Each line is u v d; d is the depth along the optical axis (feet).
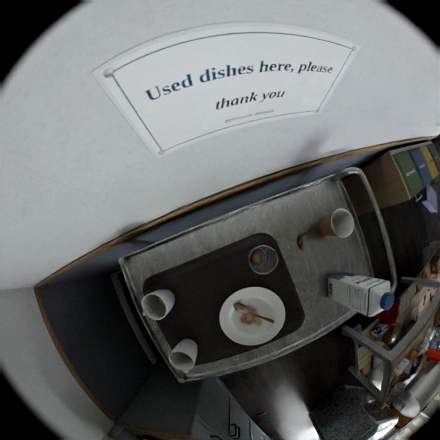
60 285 2.087
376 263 4.298
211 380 3.120
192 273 1.528
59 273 1.468
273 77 0.439
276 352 1.435
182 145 0.681
